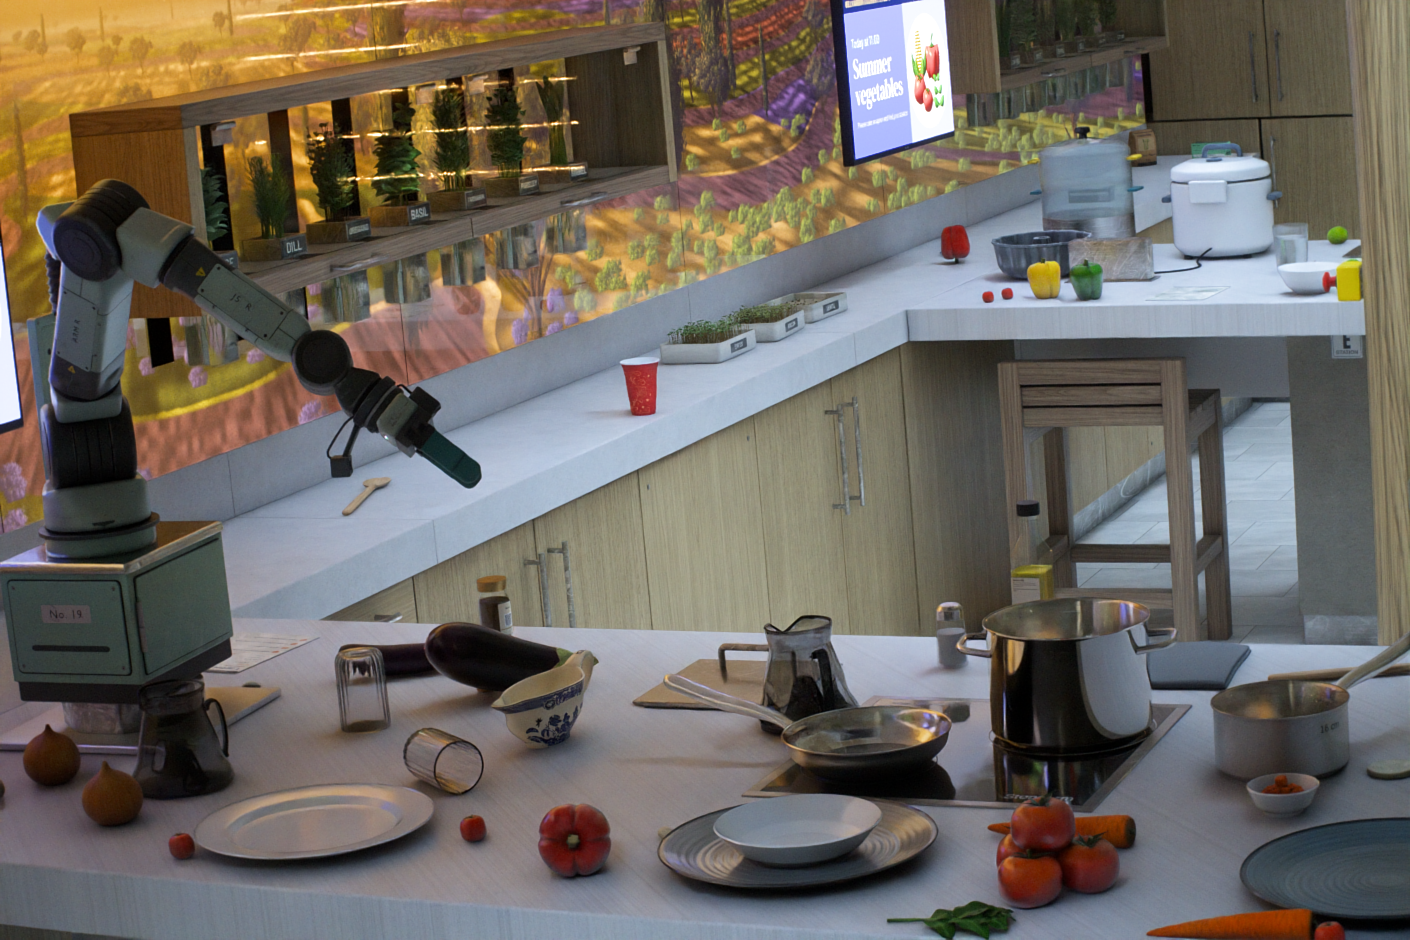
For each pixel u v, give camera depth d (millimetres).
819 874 3067
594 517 5733
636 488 5900
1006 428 7192
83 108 4896
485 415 6164
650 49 6390
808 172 7744
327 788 3487
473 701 3909
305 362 3509
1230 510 8946
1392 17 5504
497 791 3491
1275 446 9865
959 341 7606
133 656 3764
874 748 3508
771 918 2970
